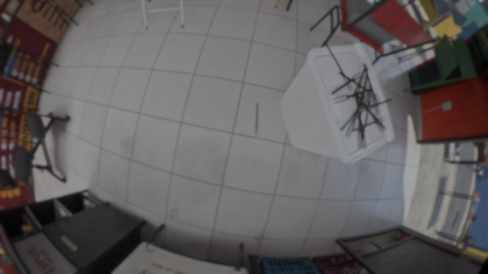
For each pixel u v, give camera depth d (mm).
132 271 407
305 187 964
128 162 974
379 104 429
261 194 960
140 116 1009
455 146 764
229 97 1022
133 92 1027
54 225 359
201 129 1001
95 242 469
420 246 424
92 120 1005
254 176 972
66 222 450
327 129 486
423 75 834
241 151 988
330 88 453
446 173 936
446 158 963
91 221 603
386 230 877
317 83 454
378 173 968
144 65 1049
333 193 957
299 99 656
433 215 870
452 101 498
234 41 1067
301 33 1082
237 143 993
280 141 995
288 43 1069
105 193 944
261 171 975
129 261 459
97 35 1098
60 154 967
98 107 1016
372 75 443
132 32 1087
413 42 338
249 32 1076
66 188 932
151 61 1052
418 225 875
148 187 958
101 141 988
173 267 538
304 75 544
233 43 1065
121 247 609
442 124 637
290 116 838
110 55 1065
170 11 1106
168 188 960
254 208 950
